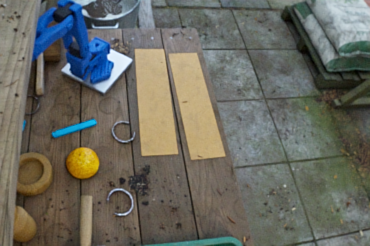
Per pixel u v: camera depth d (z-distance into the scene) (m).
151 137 0.787
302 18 2.311
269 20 2.513
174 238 0.663
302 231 1.594
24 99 0.345
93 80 0.821
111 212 0.674
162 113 0.830
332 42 2.014
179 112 0.842
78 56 0.735
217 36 2.310
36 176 0.672
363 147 1.948
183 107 0.850
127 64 0.888
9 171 0.286
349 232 1.626
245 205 1.631
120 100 0.836
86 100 0.820
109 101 0.829
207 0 2.541
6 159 0.292
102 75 0.832
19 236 0.572
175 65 0.929
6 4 0.408
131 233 0.656
